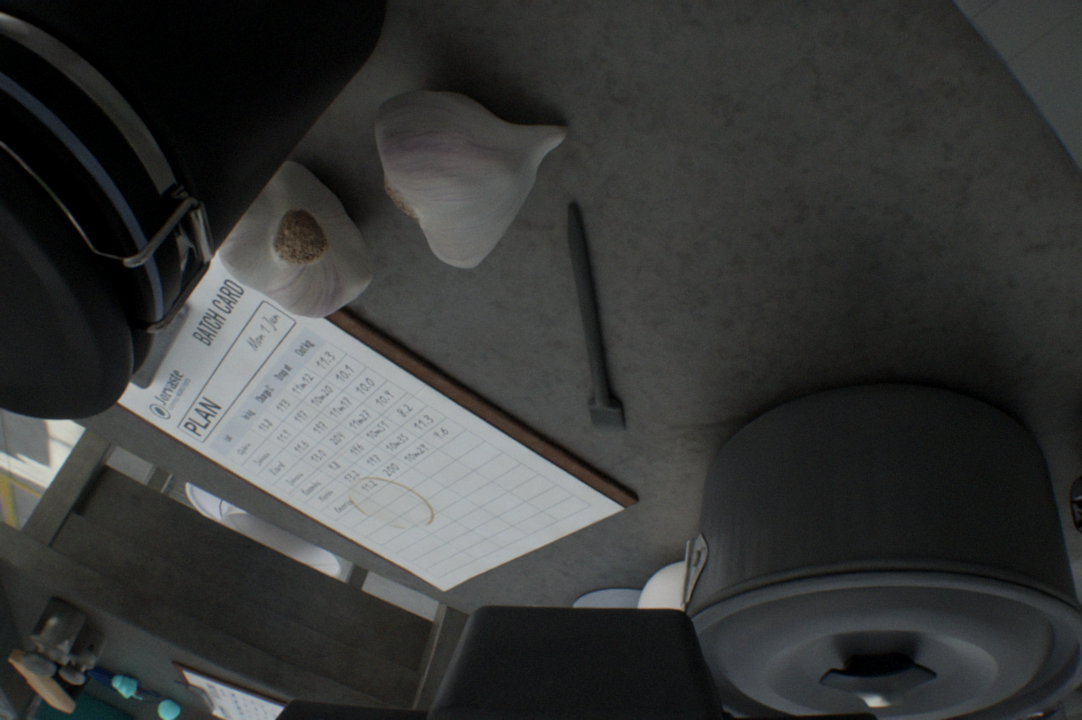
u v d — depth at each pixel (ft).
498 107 0.980
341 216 1.091
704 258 1.083
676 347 1.220
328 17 0.757
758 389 1.248
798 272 1.063
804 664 1.173
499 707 0.260
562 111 0.965
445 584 1.975
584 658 0.301
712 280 1.108
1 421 8.561
